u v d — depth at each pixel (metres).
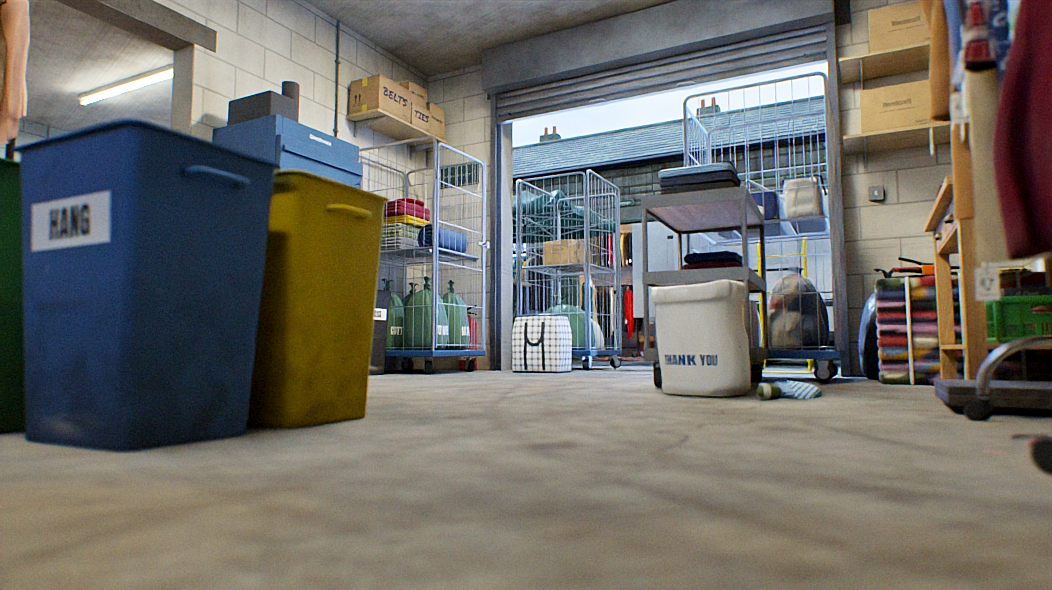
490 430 1.480
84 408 1.219
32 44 5.173
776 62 4.582
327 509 0.754
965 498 0.807
